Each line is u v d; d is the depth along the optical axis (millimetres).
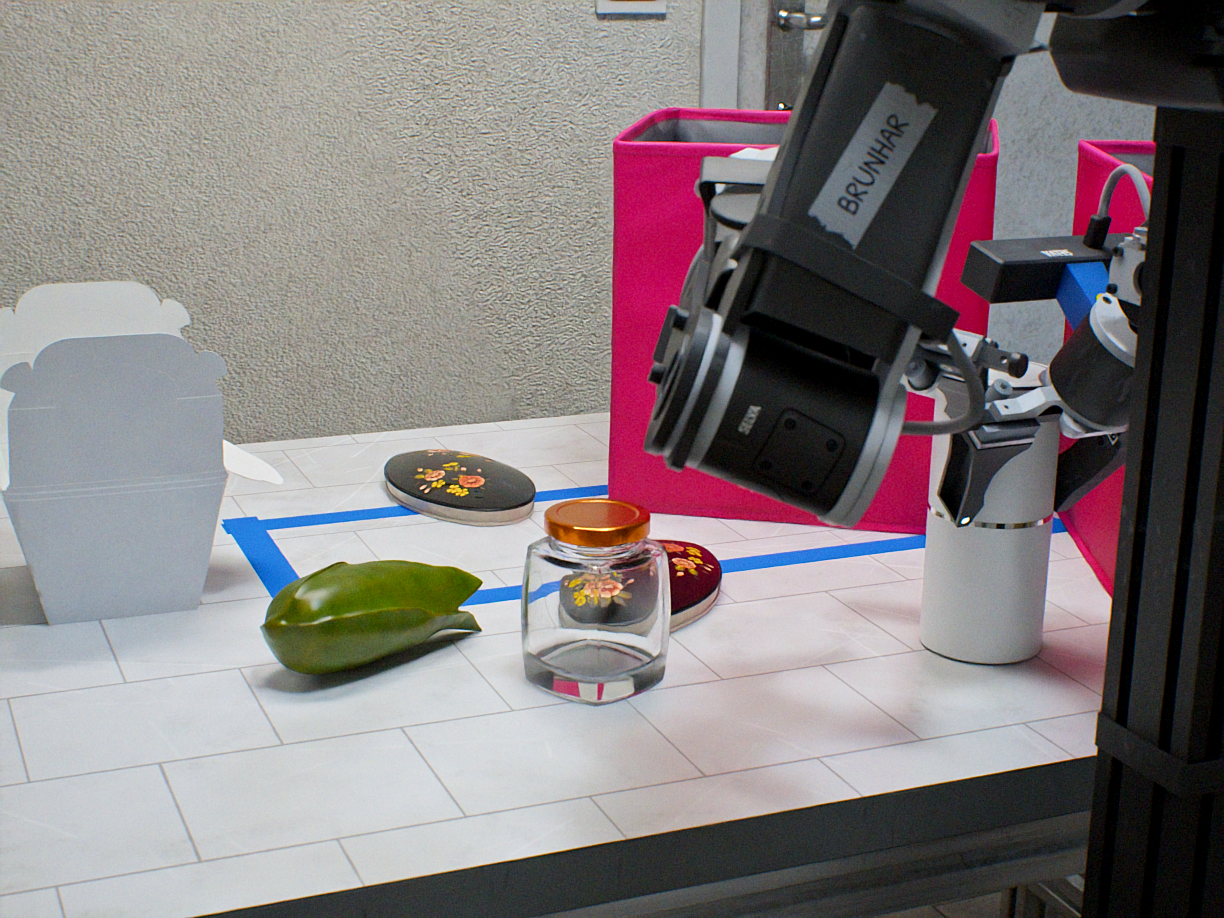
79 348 1092
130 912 833
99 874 866
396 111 2014
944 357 948
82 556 1156
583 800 948
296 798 945
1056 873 1037
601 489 1471
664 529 1377
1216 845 860
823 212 668
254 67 1939
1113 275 1002
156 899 845
